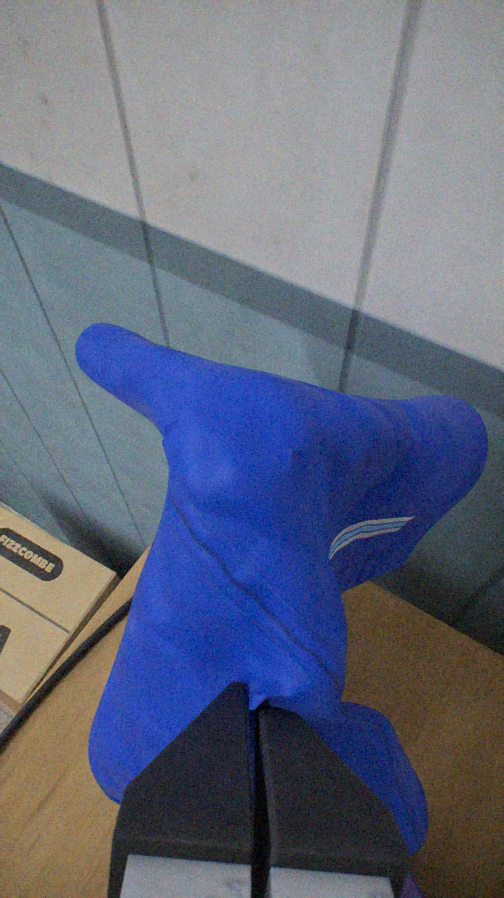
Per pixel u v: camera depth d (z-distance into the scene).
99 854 0.302
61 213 0.359
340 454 0.158
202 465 0.141
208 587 0.151
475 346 0.259
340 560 0.247
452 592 0.442
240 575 0.145
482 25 0.171
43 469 0.875
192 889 0.099
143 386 0.174
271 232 0.276
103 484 0.755
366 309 0.278
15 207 0.383
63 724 0.336
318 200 0.248
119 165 0.299
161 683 0.173
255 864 0.127
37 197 0.361
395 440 0.178
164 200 0.300
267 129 0.236
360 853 0.106
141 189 0.303
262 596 0.146
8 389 0.680
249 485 0.137
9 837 0.306
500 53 0.174
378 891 0.104
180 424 0.144
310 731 0.144
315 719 0.152
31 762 0.325
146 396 0.173
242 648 0.162
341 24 0.192
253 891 0.120
